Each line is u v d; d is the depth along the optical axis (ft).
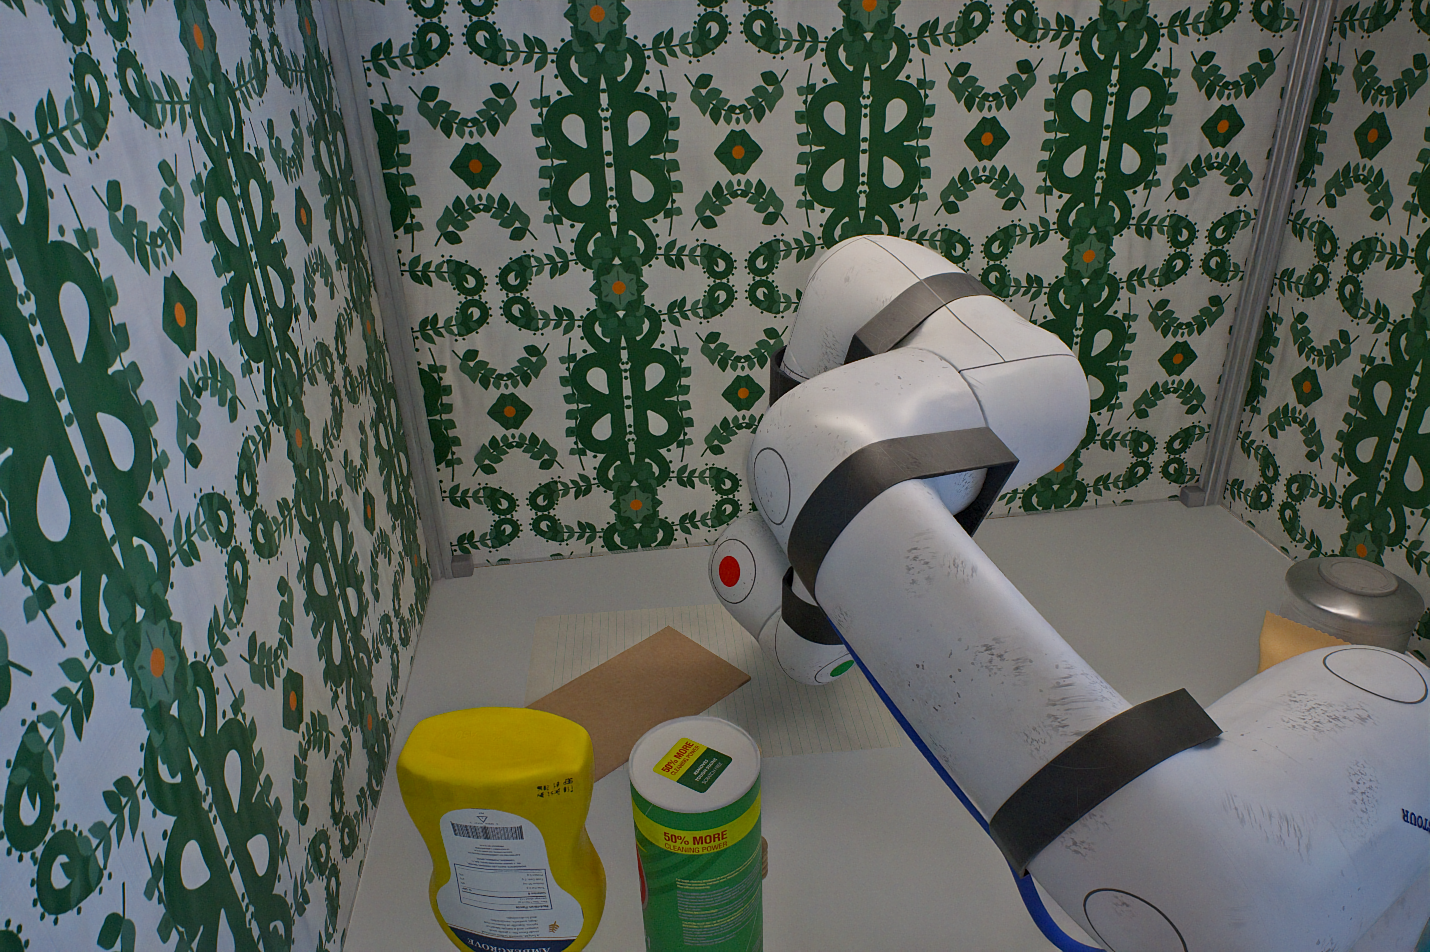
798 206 2.848
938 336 1.440
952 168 2.857
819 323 1.603
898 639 1.133
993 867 2.073
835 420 1.234
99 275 1.228
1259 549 3.185
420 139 2.632
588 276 2.859
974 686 1.059
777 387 1.760
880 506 1.155
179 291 1.457
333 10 2.427
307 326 2.071
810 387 1.306
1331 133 2.794
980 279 3.024
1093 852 0.976
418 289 2.811
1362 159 2.690
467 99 2.603
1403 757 1.032
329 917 1.882
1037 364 1.402
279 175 1.973
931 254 1.580
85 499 1.151
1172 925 0.933
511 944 1.683
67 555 1.104
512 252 2.799
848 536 1.177
